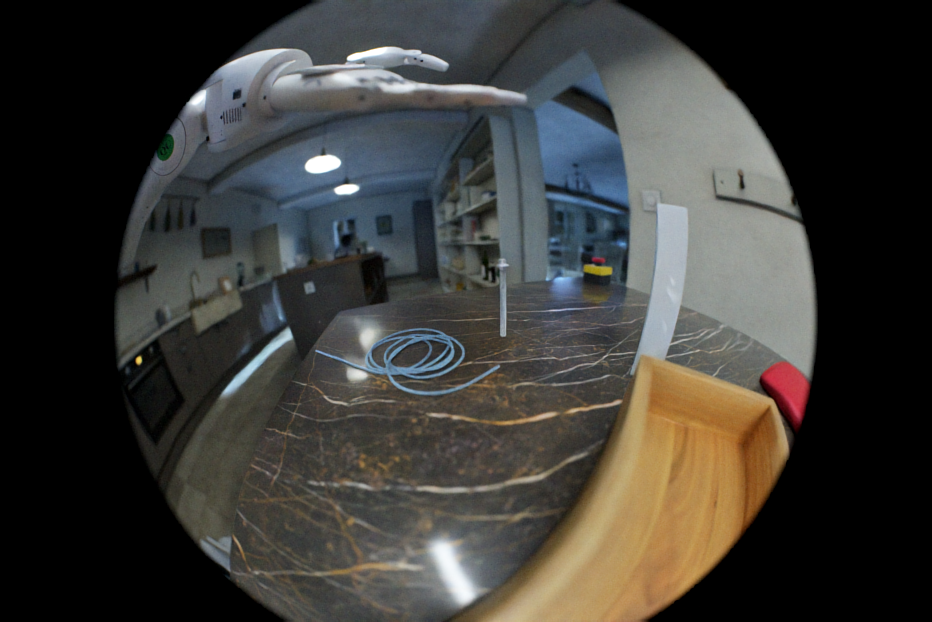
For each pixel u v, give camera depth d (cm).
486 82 102.7
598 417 12.5
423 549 5.4
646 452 7.5
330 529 5.3
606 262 206.3
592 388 15.7
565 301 39.4
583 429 11.9
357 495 8.0
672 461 5.9
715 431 5.1
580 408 13.9
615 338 23.3
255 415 86.6
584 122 131.0
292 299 127.2
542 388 16.9
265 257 229.0
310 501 6.6
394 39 35.8
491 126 102.6
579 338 24.6
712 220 24.3
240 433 66.1
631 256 62.7
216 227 110.3
